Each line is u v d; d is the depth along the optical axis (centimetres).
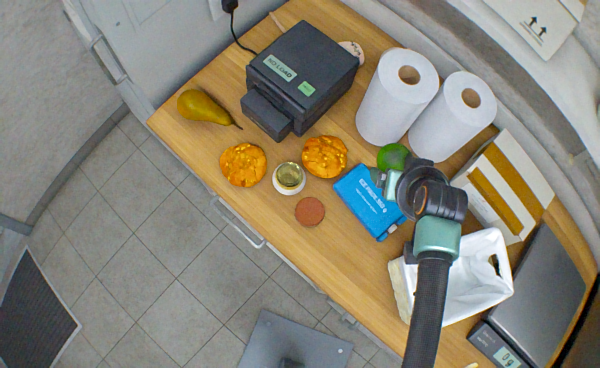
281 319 163.8
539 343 74.0
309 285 169.2
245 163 83.7
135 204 172.9
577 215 85.7
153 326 160.4
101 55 93.1
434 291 33.4
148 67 77.1
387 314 80.8
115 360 154.5
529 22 39.5
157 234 170.4
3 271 157.1
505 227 77.6
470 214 87.1
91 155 177.1
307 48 79.5
